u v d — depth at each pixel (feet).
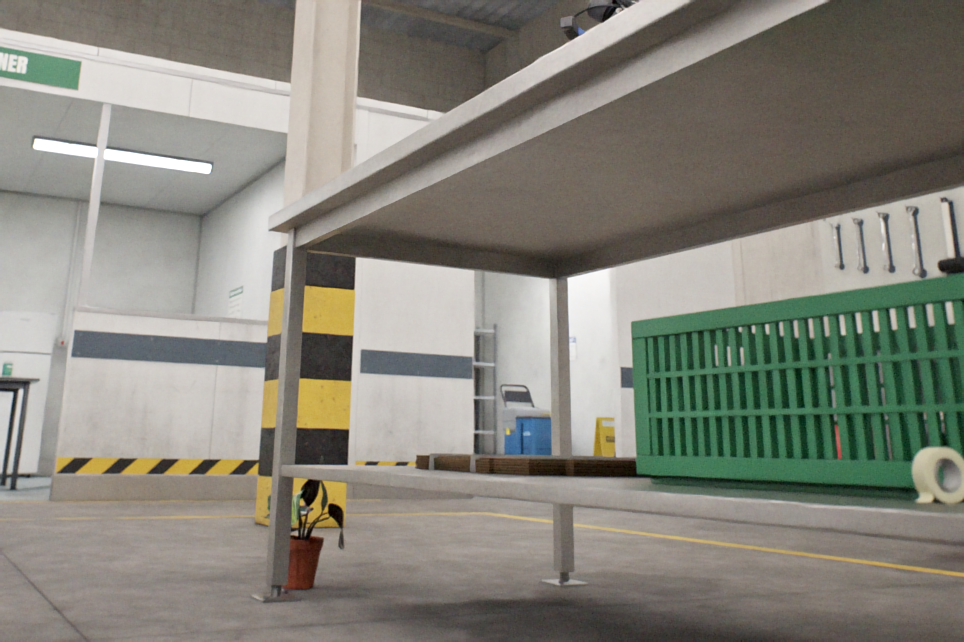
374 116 23.598
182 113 21.369
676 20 3.984
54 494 18.296
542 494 4.445
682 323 4.729
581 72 4.553
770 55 4.315
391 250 8.315
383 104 23.801
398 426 21.849
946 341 3.578
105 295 32.853
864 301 3.885
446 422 22.420
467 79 42.097
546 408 33.391
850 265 14.772
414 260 8.393
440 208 7.196
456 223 7.667
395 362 22.197
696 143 5.563
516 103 4.978
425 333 22.750
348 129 15.470
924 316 3.674
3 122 25.324
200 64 36.570
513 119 5.174
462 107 5.371
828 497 3.610
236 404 20.305
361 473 6.156
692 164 5.970
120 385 19.342
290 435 7.482
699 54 3.960
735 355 4.423
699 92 4.775
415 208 7.211
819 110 4.991
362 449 21.323
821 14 3.521
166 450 19.433
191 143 26.780
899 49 4.224
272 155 27.741
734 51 3.860
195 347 20.199
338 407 13.968
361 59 39.884
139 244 33.808
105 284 32.943
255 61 37.652
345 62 16.016
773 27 3.636
